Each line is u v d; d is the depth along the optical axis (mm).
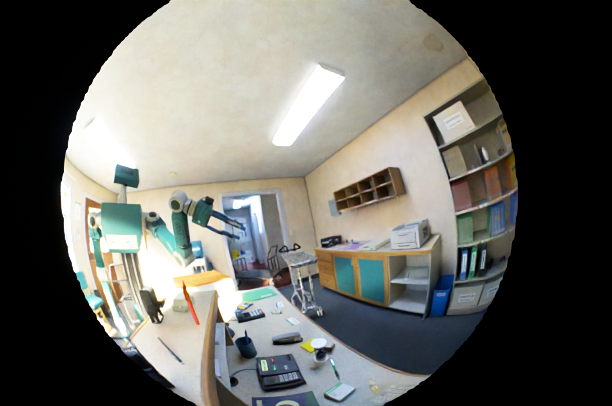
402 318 952
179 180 2435
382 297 1303
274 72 922
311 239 3489
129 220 483
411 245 1088
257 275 3274
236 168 2601
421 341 468
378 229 1944
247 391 167
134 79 415
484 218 509
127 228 462
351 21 440
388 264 1319
